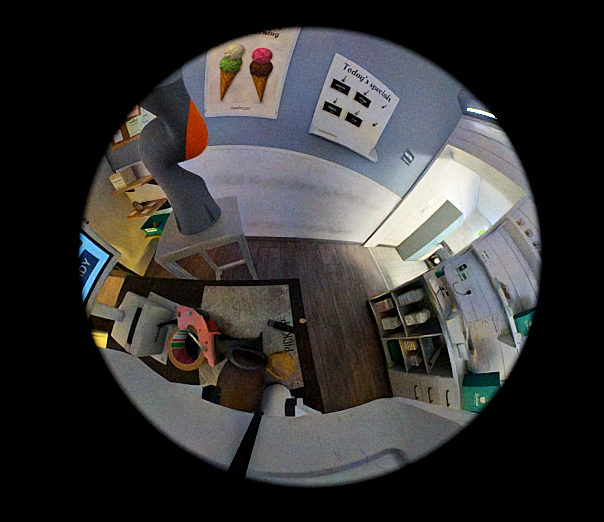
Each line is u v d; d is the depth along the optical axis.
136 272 0.451
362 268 1.754
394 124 0.463
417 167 0.799
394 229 1.868
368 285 1.582
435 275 0.781
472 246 0.410
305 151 0.694
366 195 1.152
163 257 0.238
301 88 0.279
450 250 2.633
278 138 0.568
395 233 2.001
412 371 0.556
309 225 1.446
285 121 0.469
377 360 0.935
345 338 1.046
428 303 0.894
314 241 1.764
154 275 0.663
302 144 0.641
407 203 1.249
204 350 0.119
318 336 0.999
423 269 2.636
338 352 0.937
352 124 0.503
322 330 1.047
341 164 0.824
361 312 1.287
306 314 1.108
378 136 0.575
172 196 0.202
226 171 0.656
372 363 0.906
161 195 0.506
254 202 0.995
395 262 2.215
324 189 1.034
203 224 0.347
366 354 0.968
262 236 1.437
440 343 0.610
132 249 0.403
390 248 2.502
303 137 0.593
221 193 0.799
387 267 2.000
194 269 0.947
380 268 1.907
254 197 0.949
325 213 1.317
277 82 0.221
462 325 0.380
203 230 0.357
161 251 0.239
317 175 0.893
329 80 0.230
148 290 0.143
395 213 1.414
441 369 0.355
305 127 0.528
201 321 0.150
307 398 0.153
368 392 0.678
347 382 0.743
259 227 1.293
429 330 0.599
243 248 0.508
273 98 0.311
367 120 0.469
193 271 0.931
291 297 0.304
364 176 0.931
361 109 0.399
